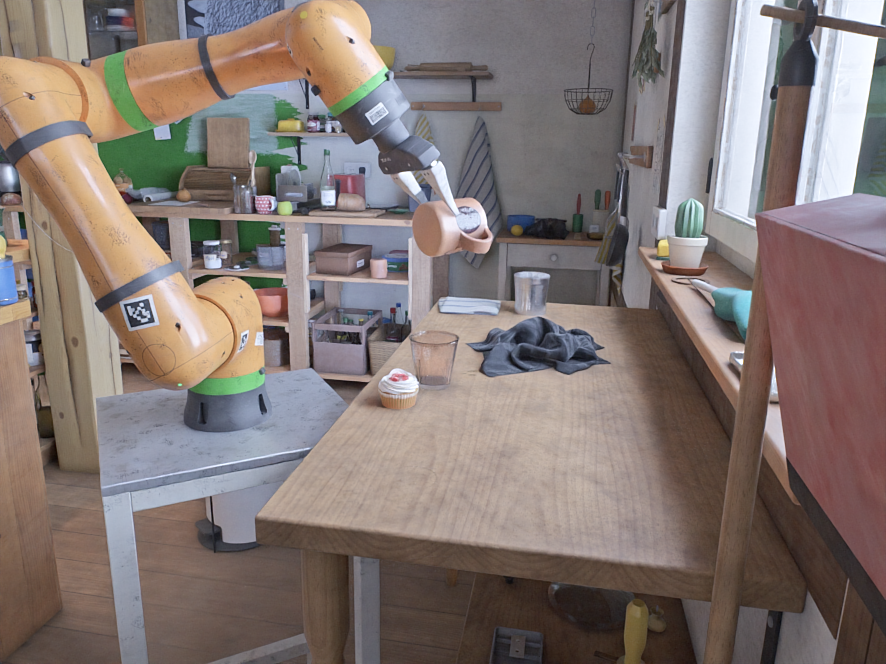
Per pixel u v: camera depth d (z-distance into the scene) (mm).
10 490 1724
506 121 3654
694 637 1174
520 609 1267
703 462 939
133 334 956
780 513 775
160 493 1023
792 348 423
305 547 784
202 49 1045
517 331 1376
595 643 1184
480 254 3730
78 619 1891
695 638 1166
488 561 743
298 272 3437
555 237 3431
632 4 3375
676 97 1758
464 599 1998
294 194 3476
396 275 3469
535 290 1711
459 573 2118
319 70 926
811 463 427
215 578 2077
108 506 990
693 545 743
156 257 975
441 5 3574
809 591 676
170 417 1230
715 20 1677
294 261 3426
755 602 696
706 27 1684
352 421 1059
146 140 4073
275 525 785
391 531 762
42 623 1863
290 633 1850
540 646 1166
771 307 457
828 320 347
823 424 387
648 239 2161
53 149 917
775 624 758
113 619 1893
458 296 3940
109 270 941
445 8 3574
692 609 1203
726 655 594
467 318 1694
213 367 1024
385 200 3885
